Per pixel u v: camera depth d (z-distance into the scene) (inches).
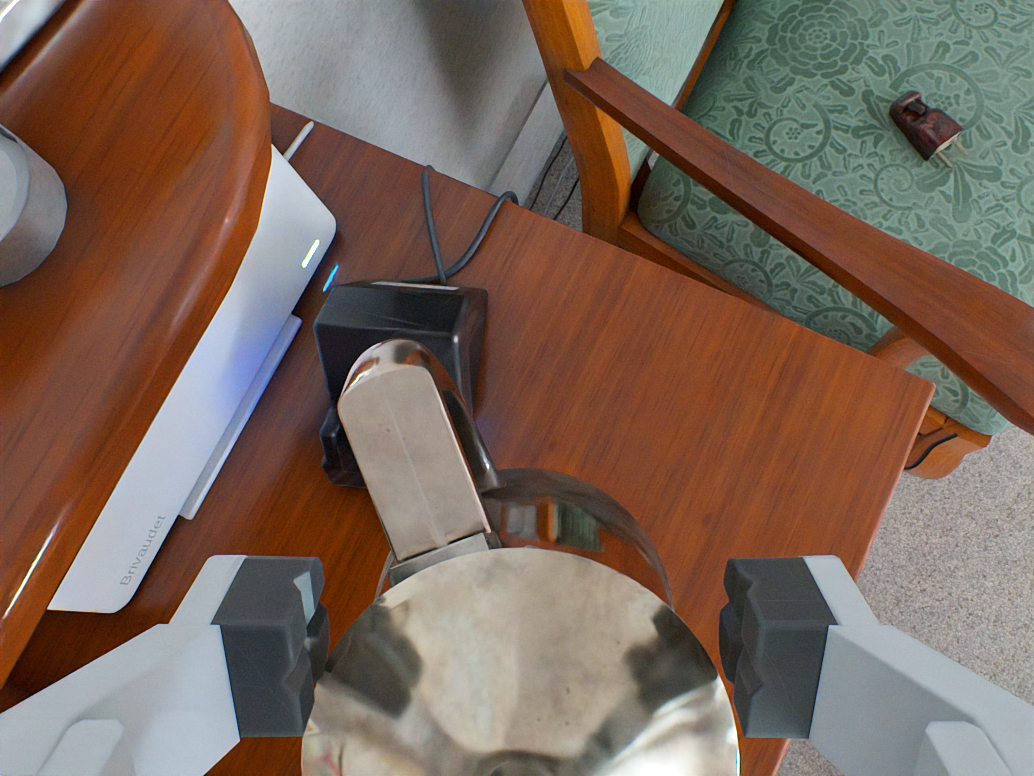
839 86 32.04
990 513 47.15
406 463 4.97
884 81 31.92
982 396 21.91
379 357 5.14
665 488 19.52
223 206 8.06
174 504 19.79
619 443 19.86
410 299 18.42
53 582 7.78
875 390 19.61
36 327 7.89
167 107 8.32
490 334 20.76
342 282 21.43
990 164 30.90
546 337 20.61
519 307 20.85
